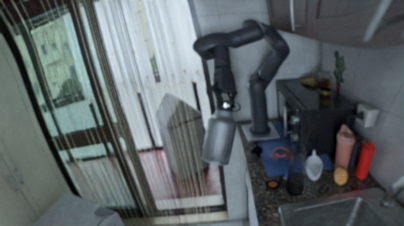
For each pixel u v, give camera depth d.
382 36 0.392
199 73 2.523
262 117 1.240
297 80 1.240
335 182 0.889
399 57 0.677
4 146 1.162
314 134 0.978
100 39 1.392
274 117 1.472
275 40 0.898
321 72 1.013
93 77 1.405
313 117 0.932
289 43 1.169
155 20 2.189
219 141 0.992
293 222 0.864
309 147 1.021
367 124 0.801
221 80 0.953
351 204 0.801
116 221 1.134
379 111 0.762
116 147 1.843
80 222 1.124
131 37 2.380
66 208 1.236
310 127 0.962
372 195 0.763
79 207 1.222
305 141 1.007
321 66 1.203
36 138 1.485
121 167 1.950
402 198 0.709
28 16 1.257
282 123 1.316
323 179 0.926
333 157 1.022
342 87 1.007
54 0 1.194
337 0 0.506
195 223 2.101
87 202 1.244
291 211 0.841
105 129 1.761
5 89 1.163
